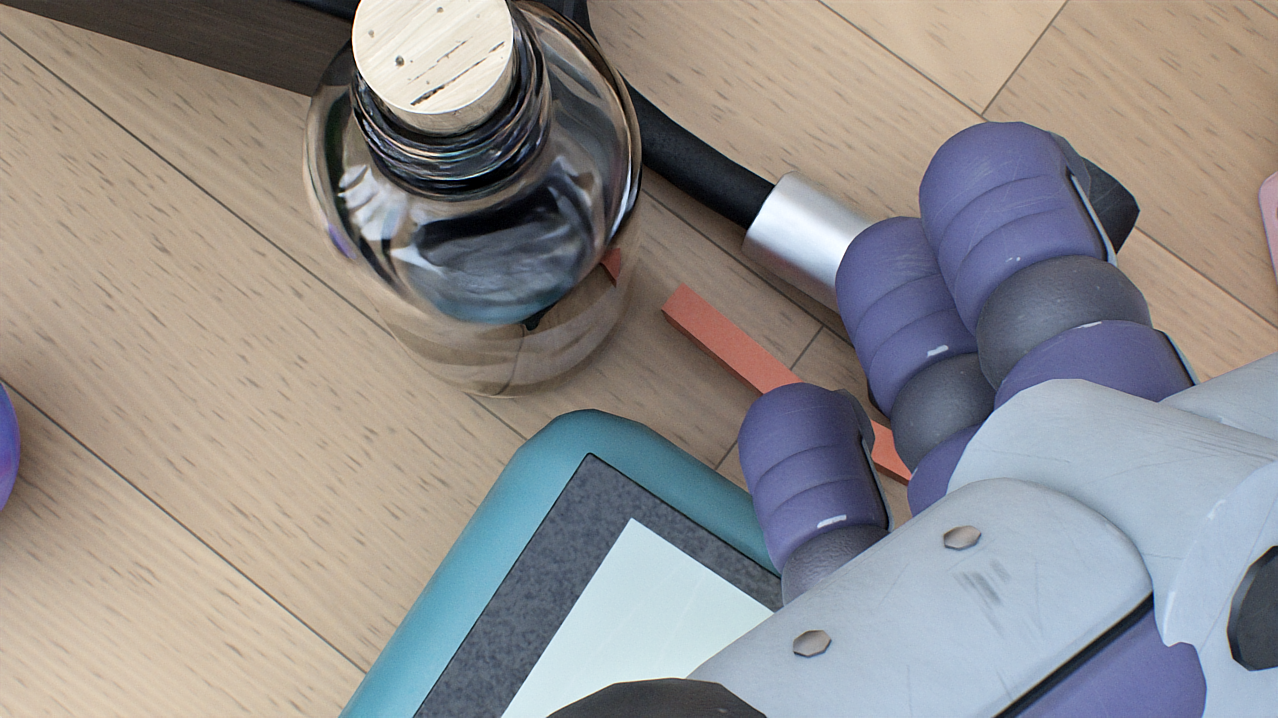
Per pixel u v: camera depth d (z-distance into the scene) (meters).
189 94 0.255
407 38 0.150
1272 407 0.100
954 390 0.161
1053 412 0.101
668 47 0.255
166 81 0.255
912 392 0.164
